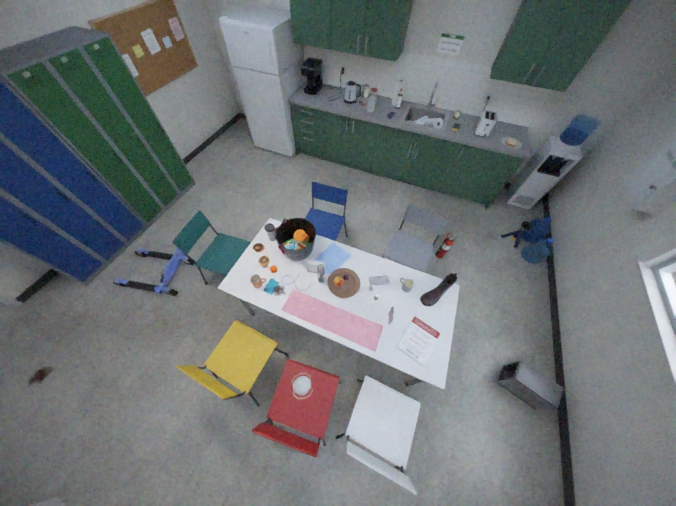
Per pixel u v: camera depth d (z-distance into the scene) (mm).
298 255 2054
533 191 3267
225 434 2069
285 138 3796
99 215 2669
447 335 1819
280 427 2099
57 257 2449
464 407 2192
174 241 2198
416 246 2608
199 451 2006
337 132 3505
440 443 2051
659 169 1884
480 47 2681
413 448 2031
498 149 2806
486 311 2681
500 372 2351
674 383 1471
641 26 2171
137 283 2685
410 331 1821
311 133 3693
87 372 2314
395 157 3446
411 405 1816
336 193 2631
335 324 1854
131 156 2770
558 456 2013
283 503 1845
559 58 2281
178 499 1852
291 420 1767
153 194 3158
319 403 1821
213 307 2673
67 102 2151
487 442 2058
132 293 2752
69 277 2748
